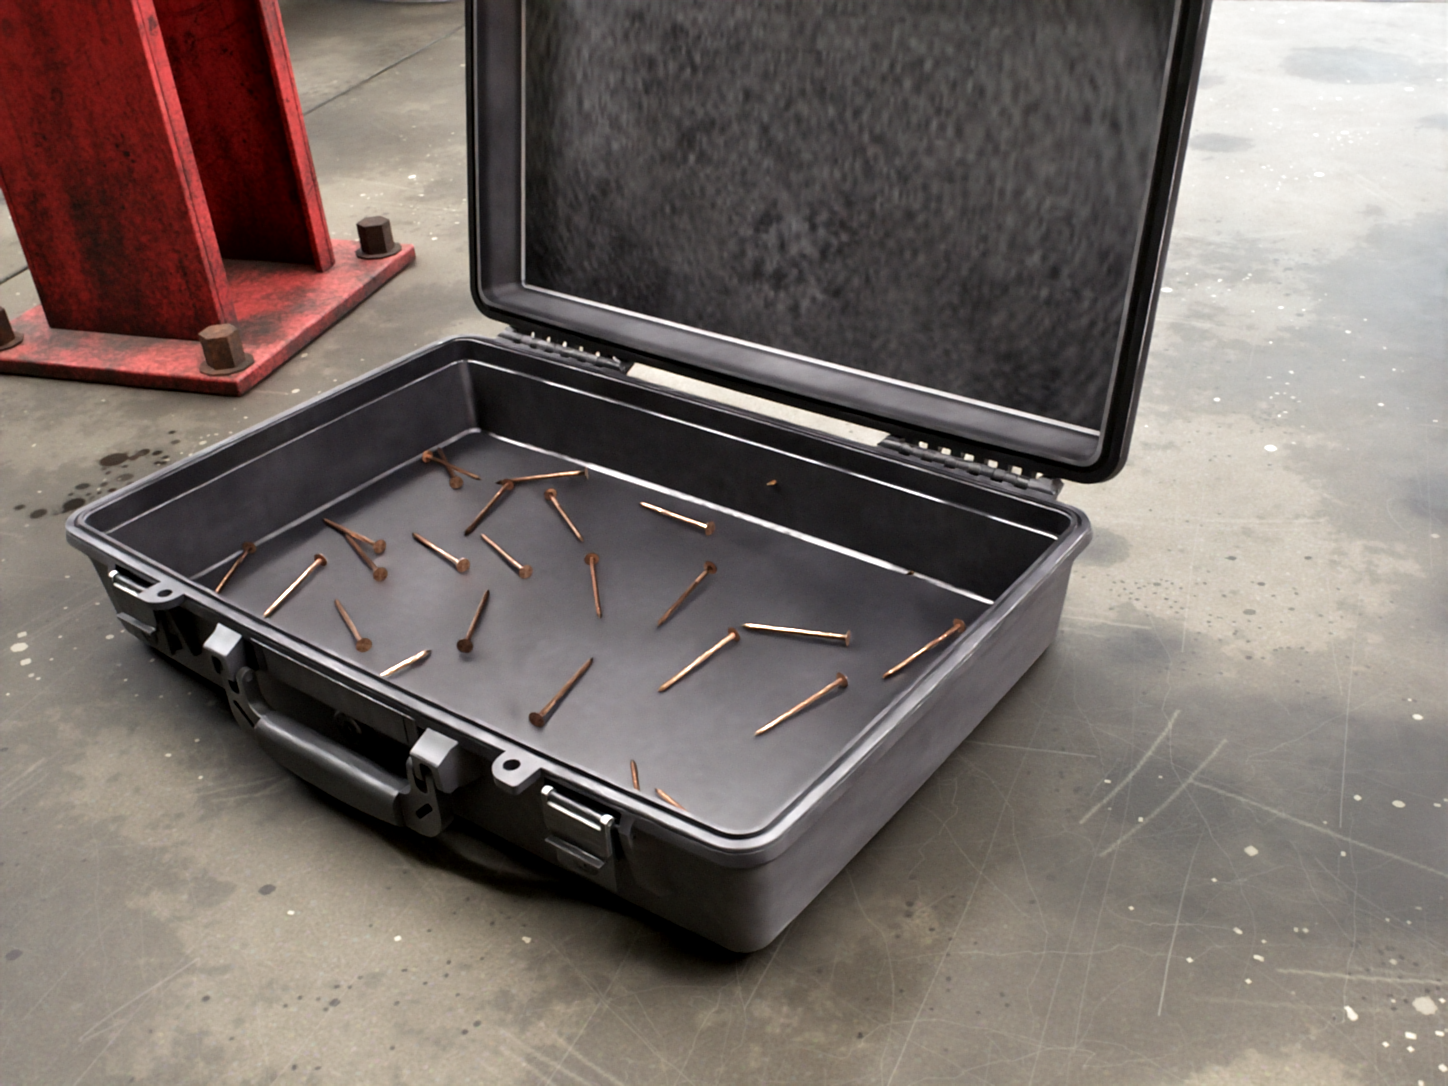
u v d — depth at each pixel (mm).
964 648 705
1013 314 851
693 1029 627
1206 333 1172
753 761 749
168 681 859
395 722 695
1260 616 852
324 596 898
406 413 1030
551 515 972
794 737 764
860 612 860
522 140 1035
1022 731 778
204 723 824
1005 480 842
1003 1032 617
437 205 1535
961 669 699
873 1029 622
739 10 899
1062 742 769
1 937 695
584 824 629
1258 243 1323
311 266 1364
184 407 1165
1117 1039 611
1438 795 720
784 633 845
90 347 1235
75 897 714
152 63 1102
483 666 829
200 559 922
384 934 683
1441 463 984
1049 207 819
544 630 857
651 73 953
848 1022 626
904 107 853
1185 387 1097
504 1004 644
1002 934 662
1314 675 803
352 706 713
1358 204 1389
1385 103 1643
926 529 871
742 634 846
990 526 841
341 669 711
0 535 1012
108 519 866
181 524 905
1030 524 827
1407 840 696
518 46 1007
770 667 817
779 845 600
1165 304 1223
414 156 1682
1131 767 750
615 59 967
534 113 1022
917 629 843
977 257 854
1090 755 759
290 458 960
